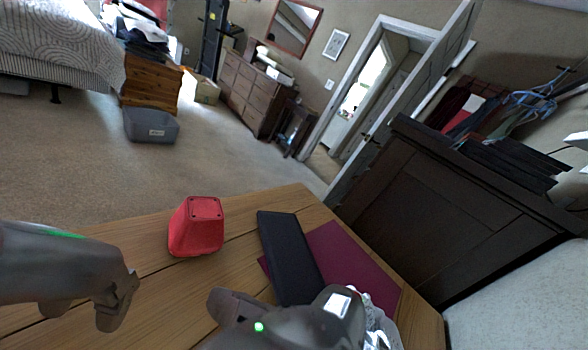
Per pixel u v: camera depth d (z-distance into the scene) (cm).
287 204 58.9
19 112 124.9
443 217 54.0
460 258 52.0
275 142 318.3
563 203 49.3
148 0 288.5
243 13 348.5
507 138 46.5
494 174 44.7
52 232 12.9
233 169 191.9
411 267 60.0
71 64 132.8
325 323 9.4
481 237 49.5
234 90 312.7
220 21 303.1
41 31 116.9
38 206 88.5
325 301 13.9
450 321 50.5
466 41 156.3
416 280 59.5
